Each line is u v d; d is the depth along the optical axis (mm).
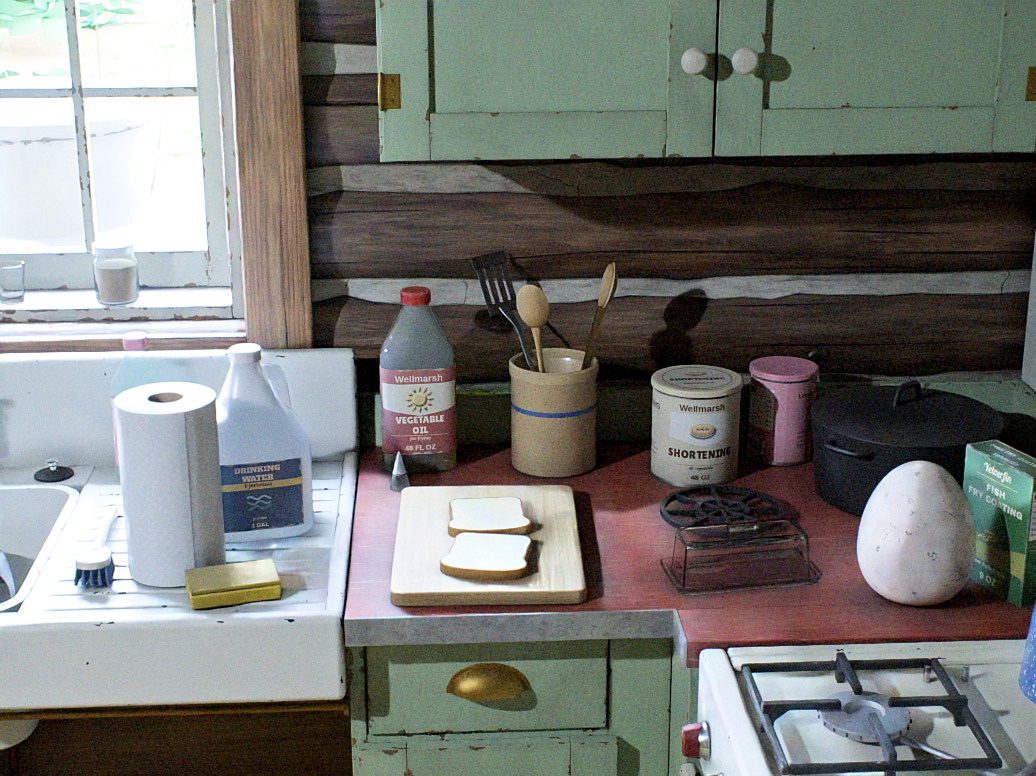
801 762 1704
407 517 2232
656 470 2417
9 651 1970
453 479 2420
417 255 2508
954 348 2602
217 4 2398
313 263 2508
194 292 2609
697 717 1961
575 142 2127
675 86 2112
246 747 2708
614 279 2393
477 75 2102
